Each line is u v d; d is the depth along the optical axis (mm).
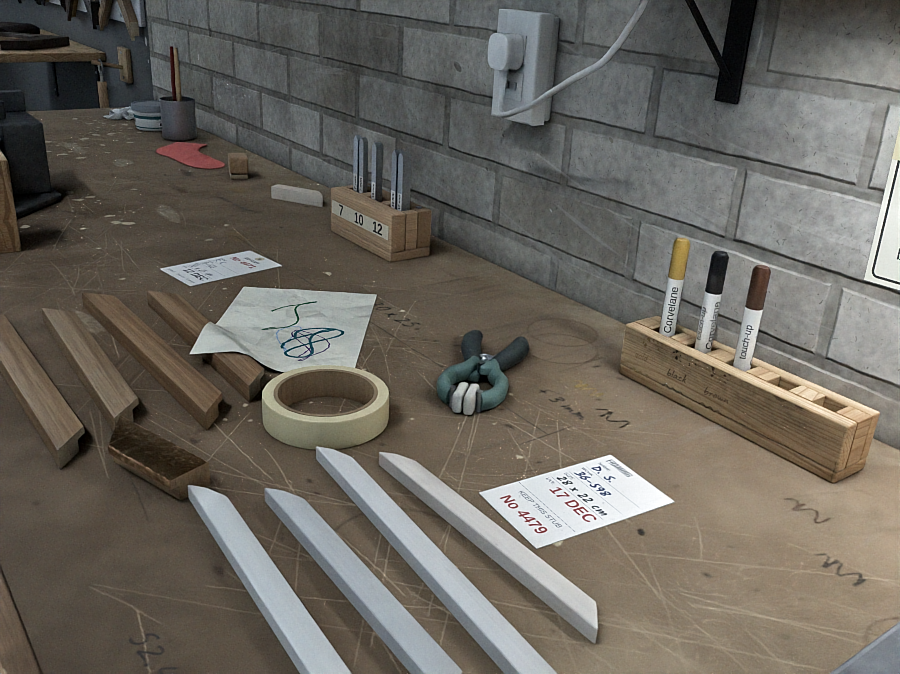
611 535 569
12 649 449
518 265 1054
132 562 518
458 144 1103
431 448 659
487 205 1080
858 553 566
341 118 1327
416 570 522
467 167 1097
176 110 1621
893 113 658
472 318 905
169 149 1564
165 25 1848
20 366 711
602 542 562
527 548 540
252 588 491
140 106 1694
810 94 708
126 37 2070
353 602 493
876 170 677
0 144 1185
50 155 1481
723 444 689
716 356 724
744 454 676
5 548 523
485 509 589
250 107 1585
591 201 933
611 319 924
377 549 542
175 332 830
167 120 1630
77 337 769
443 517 576
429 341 844
